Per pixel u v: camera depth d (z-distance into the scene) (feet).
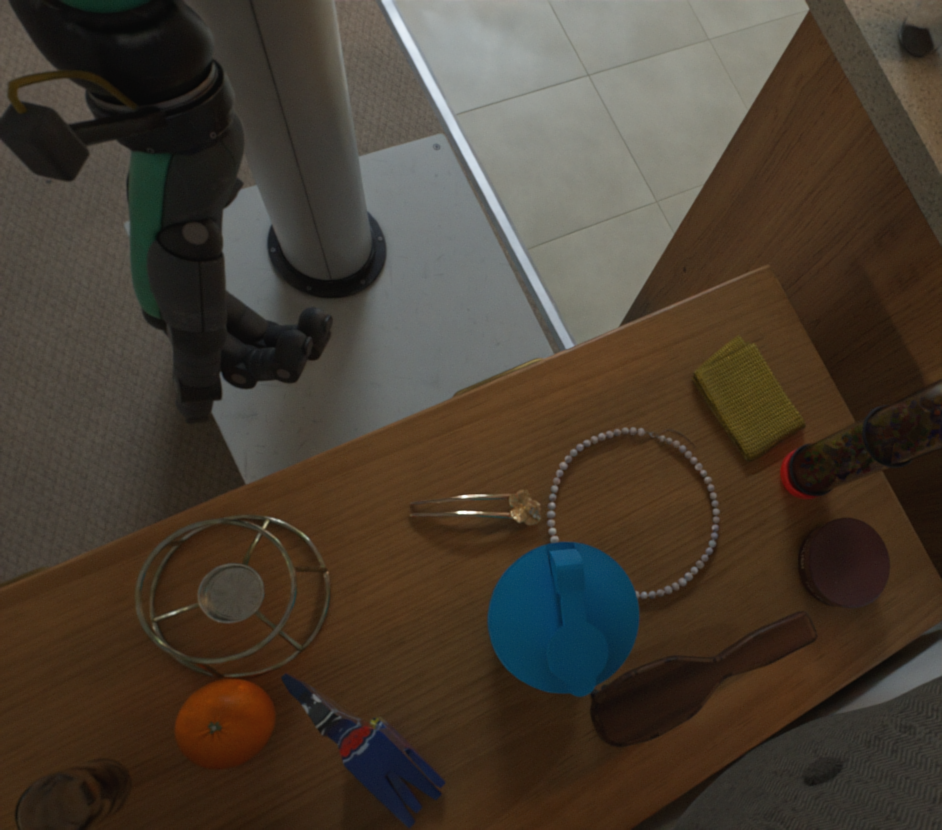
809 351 2.512
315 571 1.914
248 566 1.848
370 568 2.034
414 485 2.103
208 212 1.412
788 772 1.064
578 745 2.090
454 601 2.074
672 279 3.969
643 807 2.104
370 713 1.969
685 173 5.480
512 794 2.022
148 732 1.835
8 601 1.810
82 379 4.225
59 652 1.817
